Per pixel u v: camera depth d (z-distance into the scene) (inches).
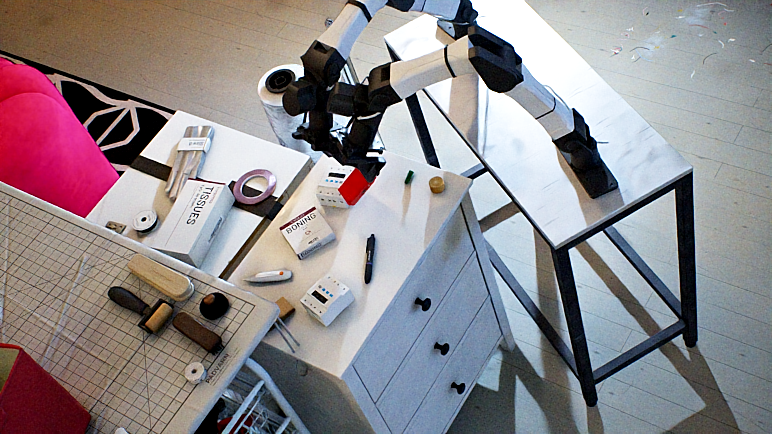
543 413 115.31
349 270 94.23
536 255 127.92
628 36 145.95
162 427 82.07
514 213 132.51
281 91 117.62
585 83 99.82
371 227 96.56
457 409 112.74
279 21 166.16
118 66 169.19
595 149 91.44
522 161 96.00
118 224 112.64
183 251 104.43
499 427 115.58
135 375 85.70
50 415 78.97
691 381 113.36
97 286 92.47
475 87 102.99
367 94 87.43
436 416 108.71
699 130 133.26
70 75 170.51
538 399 116.45
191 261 105.17
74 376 87.14
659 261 123.24
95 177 136.45
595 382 110.54
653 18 146.86
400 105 148.67
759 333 114.77
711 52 140.55
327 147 94.11
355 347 89.20
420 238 94.44
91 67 170.72
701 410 111.14
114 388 85.43
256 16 168.29
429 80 84.70
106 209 114.66
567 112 88.85
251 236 107.70
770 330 114.67
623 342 118.10
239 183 111.80
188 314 86.34
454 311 104.28
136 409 83.68
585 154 90.56
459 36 106.48
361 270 93.90
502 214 132.88
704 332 116.43
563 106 88.67
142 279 91.48
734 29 142.00
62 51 175.13
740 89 135.60
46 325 91.20
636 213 128.05
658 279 115.53
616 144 94.54
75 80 169.41
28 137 125.04
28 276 95.20
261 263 97.17
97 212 114.72
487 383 119.16
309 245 95.79
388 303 91.08
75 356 88.38
